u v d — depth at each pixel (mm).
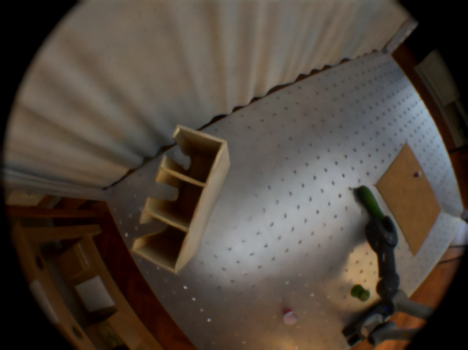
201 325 638
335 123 736
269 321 641
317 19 420
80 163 458
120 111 421
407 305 358
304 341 623
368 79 769
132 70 326
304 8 370
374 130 734
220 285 662
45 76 188
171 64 376
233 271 669
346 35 569
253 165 715
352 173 711
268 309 648
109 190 678
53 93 234
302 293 655
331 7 398
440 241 663
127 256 1463
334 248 676
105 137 460
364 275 658
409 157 716
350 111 744
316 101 748
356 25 506
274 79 692
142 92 403
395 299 421
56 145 338
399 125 740
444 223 675
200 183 456
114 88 336
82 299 1187
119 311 1199
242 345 625
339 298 648
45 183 370
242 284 662
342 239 680
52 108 254
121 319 1151
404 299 393
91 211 1346
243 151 722
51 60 175
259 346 624
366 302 641
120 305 1216
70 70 226
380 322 543
